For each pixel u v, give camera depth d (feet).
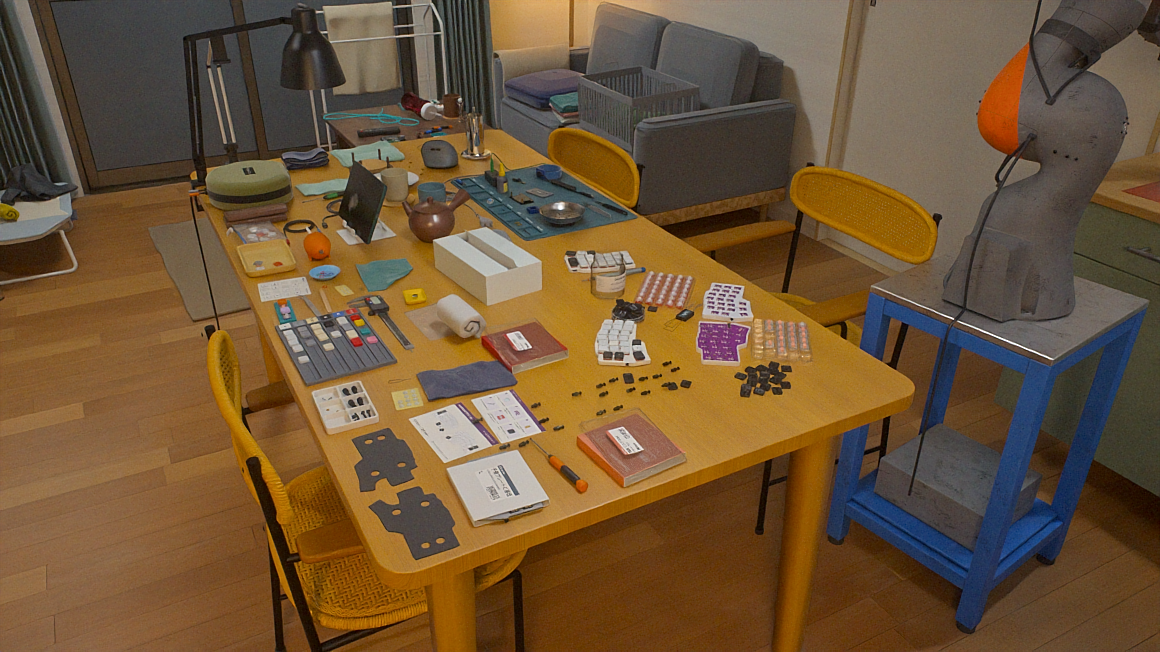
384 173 7.021
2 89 12.464
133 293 10.860
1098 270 6.890
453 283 5.747
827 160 11.872
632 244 6.329
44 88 12.980
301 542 4.088
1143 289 6.622
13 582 6.629
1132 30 5.157
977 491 6.317
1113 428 7.082
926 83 10.420
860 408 4.484
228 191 6.725
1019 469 5.502
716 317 5.309
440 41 15.043
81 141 13.694
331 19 13.222
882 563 6.826
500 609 6.389
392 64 13.965
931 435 6.913
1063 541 6.767
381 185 6.067
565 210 6.775
